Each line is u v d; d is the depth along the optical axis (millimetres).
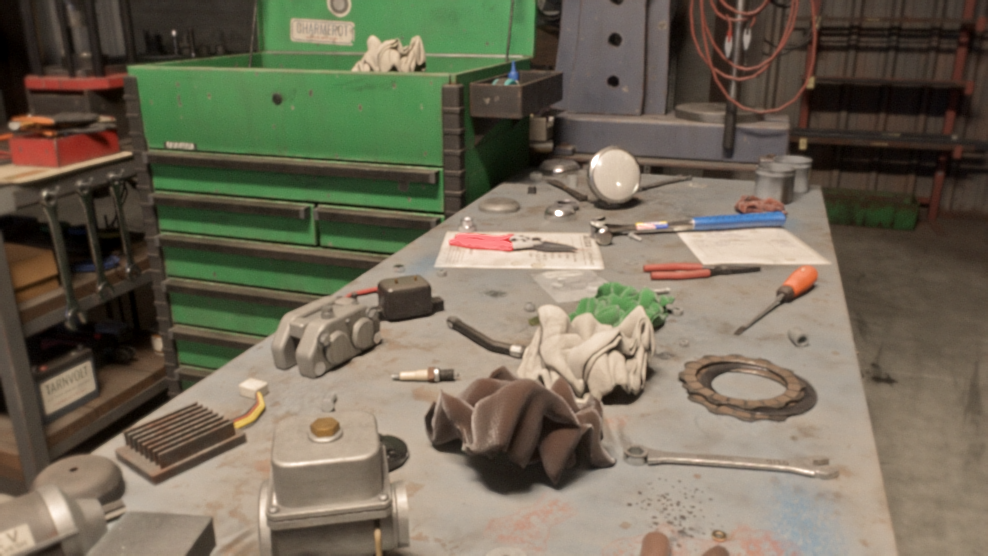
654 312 1043
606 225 1470
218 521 672
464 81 1716
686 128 2083
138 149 1980
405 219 1777
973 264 4172
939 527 2081
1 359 1976
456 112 1677
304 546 537
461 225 1512
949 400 2747
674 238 1471
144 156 1953
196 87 1877
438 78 1676
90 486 676
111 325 2765
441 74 1674
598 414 733
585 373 859
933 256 4304
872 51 4921
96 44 2278
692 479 730
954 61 4728
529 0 2150
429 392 894
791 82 5127
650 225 1481
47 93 2417
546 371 874
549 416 693
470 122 1777
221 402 872
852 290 3799
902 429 2562
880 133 4863
